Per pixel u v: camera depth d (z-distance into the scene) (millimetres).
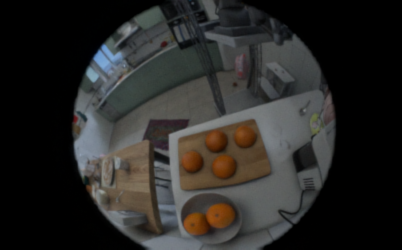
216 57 1655
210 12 843
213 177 309
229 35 303
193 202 269
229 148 337
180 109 1801
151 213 291
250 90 1325
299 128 291
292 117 319
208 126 418
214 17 927
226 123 401
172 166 386
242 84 1656
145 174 381
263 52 1220
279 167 268
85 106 1454
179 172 348
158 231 249
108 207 342
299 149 246
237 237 191
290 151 274
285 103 354
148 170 386
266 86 1178
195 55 1568
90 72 1205
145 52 1661
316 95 303
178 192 331
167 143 1558
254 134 308
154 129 1785
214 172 297
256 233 177
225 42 354
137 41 1354
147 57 1539
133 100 2087
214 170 295
